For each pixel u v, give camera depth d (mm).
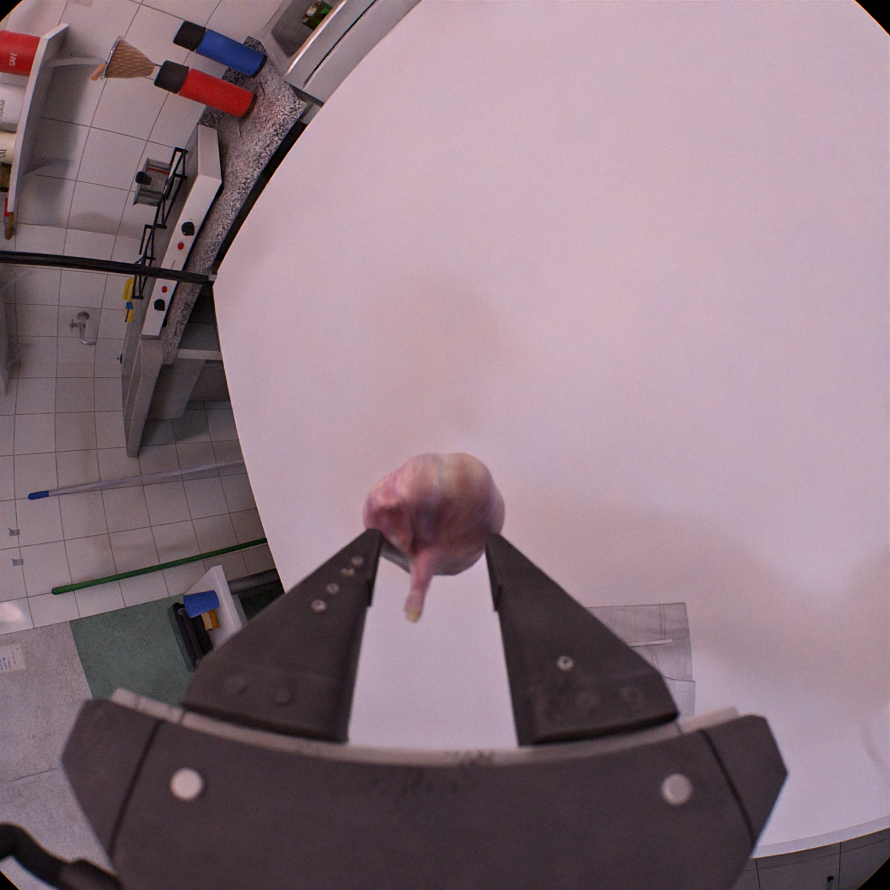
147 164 640
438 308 402
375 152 450
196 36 477
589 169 285
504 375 360
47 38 234
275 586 1587
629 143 257
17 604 787
